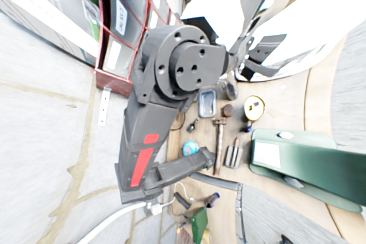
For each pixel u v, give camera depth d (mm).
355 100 706
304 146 219
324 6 244
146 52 78
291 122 280
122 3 236
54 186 253
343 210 248
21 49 232
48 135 241
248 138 362
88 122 287
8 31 230
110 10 256
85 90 278
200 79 84
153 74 69
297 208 269
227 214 344
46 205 252
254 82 357
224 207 357
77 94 266
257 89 346
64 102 252
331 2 242
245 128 380
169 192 628
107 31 206
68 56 260
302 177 220
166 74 73
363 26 755
